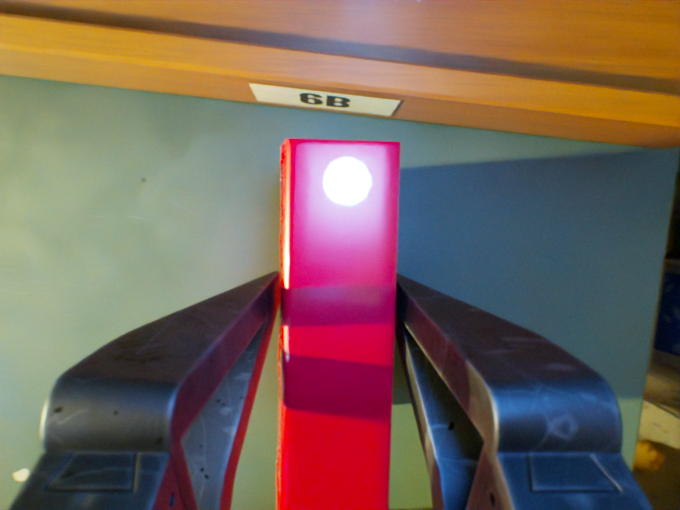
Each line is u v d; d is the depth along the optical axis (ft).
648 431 3.847
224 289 0.724
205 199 0.712
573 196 0.737
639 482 3.878
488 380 0.241
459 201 0.730
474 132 0.722
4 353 0.717
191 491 0.263
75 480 0.217
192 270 0.719
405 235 0.730
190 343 0.285
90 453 0.229
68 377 0.238
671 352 2.006
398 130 0.717
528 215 0.736
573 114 0.577
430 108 0.616
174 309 0.723
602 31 0.605
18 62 0.595
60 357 0.721
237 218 0.717
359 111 0.666
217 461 0.331
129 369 0.248
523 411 0.229
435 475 0.337
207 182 0.710
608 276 0.749
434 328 0.322
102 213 0.707
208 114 0.703
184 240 0.716
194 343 0.286
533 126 0.656
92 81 0.654
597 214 0.741
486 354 0.272
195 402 0.259
